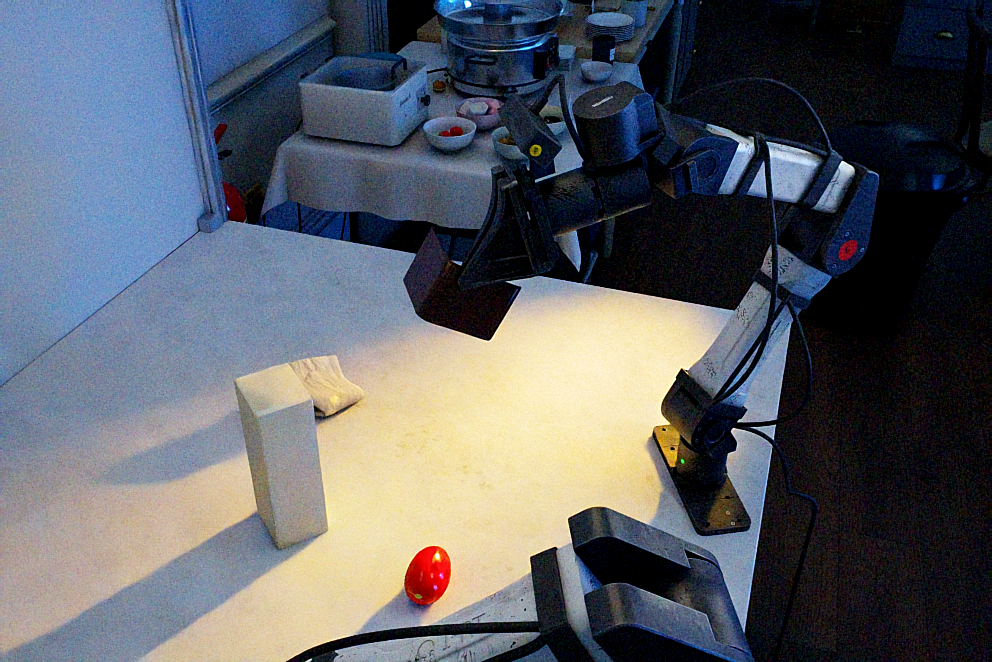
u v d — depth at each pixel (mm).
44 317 1451
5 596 1070
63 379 1406
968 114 3230
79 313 1523
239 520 1170
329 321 1539
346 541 1142
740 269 3362
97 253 1537
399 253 1726
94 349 1471
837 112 4622
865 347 2966
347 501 1198
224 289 1619
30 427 1315
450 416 1339
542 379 1412
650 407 1358
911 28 5052
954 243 3528
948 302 3187
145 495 1205
